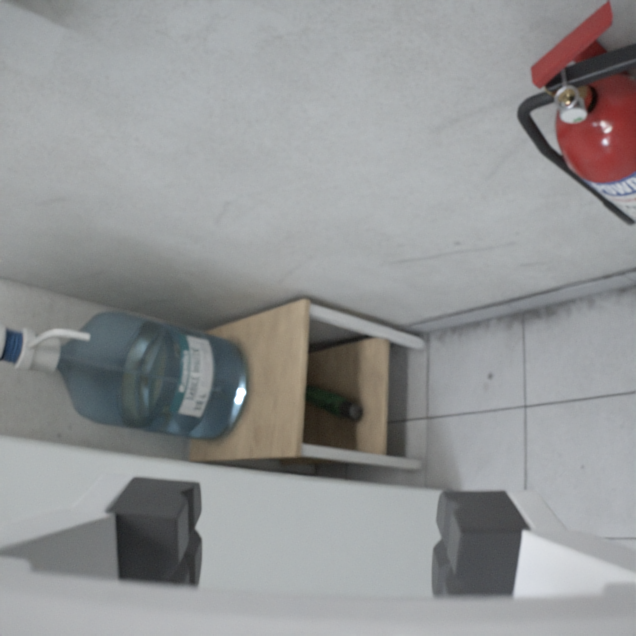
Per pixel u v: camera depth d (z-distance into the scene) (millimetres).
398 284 1491
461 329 1725
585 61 608
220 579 1129
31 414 1572
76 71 795
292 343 1552
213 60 774
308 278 1486
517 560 84
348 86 815
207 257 1395
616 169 671
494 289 1485
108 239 1323
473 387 1654
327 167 1014
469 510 90
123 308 1774
